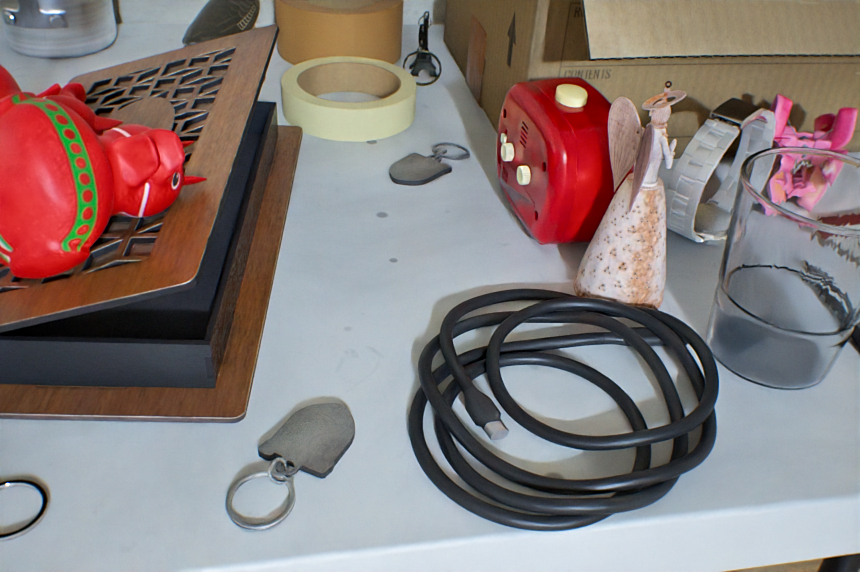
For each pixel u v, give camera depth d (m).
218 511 0.341
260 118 0.586
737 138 0.619
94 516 0.335
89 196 0.322
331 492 0.352
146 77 0.556
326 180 0.565
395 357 0.423
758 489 0.368
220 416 0.374
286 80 0.632
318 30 0.692
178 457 0.362
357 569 0.334
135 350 0.373
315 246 0.500
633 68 0.569
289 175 0.554
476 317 0.443
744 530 0.366
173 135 0.355
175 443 0.368
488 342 0.437
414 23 0.845
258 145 0.578
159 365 0.379
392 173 0.570
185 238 0.358
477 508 0.342
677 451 0.374
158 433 0.372
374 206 0.541
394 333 0.438
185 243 0.355
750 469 0.377
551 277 0.489
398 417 0.389
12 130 0.315
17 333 0.406
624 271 0.449
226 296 0.410
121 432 0.372
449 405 0.389
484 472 0.365
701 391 0.406
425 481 0.359
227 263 0.424
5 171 0.315
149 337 0.409
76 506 0.338
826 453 0.388
